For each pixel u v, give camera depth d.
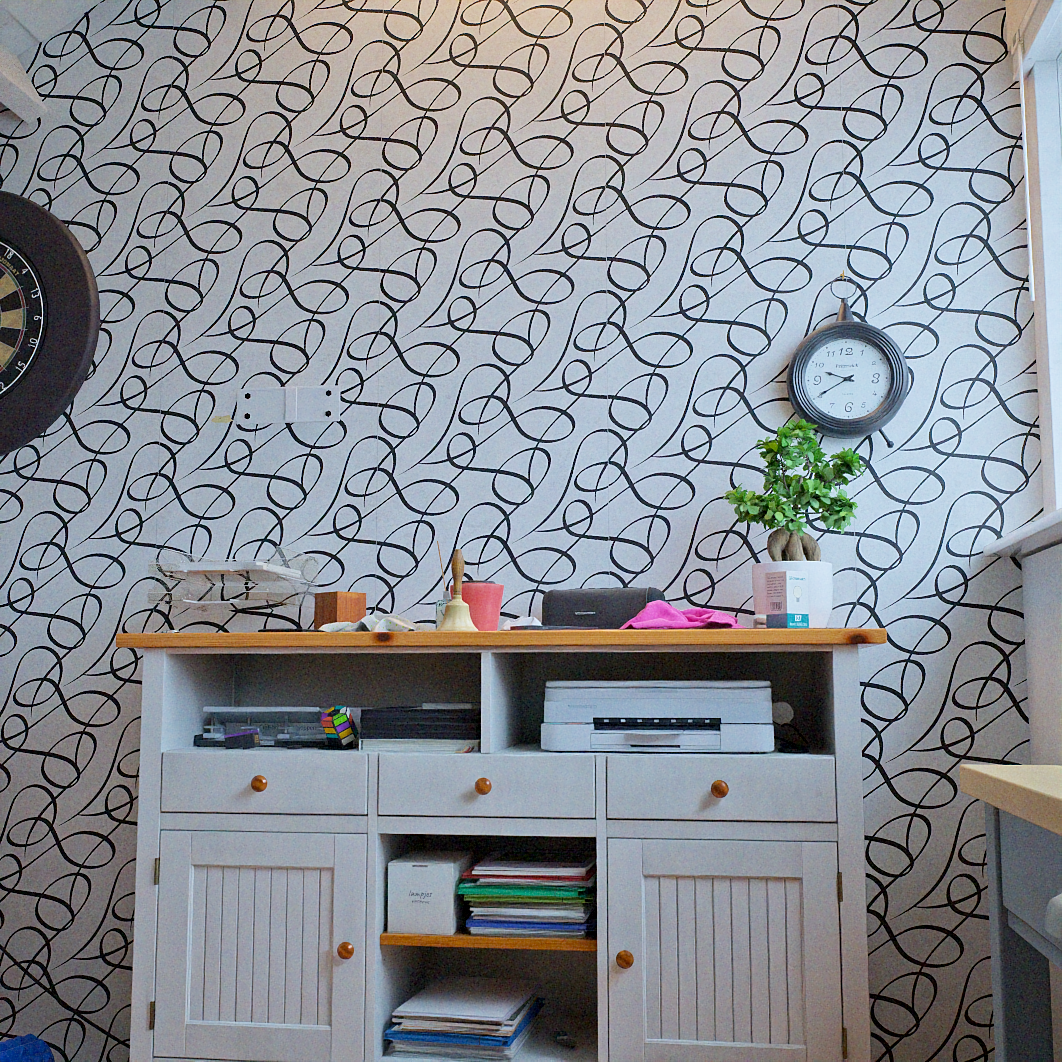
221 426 2.996
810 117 2.872
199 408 3.010
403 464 2.920
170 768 2.449
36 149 3.154
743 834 2.281
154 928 2.419
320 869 2.397
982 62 2.829
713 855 2.283
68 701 2.974
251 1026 2.371
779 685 2.695
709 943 2.274
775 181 2.867
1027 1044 0.952
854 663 2.284
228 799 2.424
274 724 2.713
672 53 2.938
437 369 2.934
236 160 3.070
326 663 2.848
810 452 2.646
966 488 2.727
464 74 3.009
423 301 2.958
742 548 2.783
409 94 3.023
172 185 3.088
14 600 3.023
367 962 2.353
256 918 2.401
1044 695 2.523
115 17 3.164
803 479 2.658
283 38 3.089
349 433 2.947
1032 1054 0.950
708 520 2.801
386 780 2.383
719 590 2.780
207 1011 2.395
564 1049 2.425
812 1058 2.218
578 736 2.366
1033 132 2.725
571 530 2.844
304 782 2.406
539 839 2.733
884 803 2.677
